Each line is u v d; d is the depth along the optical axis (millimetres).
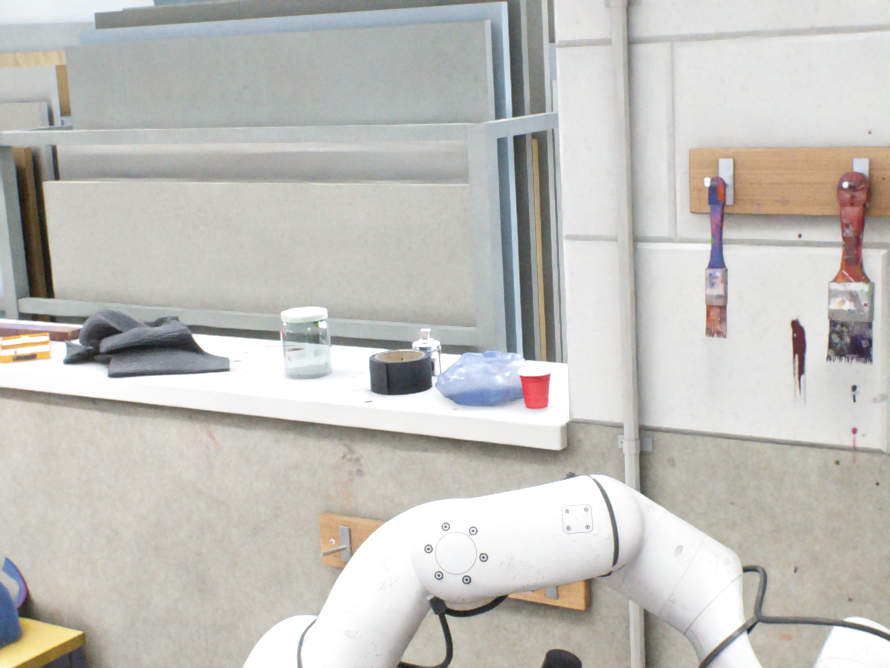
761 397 1841
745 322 1832
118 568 2528
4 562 2687
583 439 1988
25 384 2532
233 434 2325
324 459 2236
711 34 1784
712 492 1901
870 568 1808
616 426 1963
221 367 2434
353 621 1299
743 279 1822
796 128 1749
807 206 1742
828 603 1846
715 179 1757
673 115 1834
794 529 1851
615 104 1844
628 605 2002
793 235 1777
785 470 1842
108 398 2431
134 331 2481
